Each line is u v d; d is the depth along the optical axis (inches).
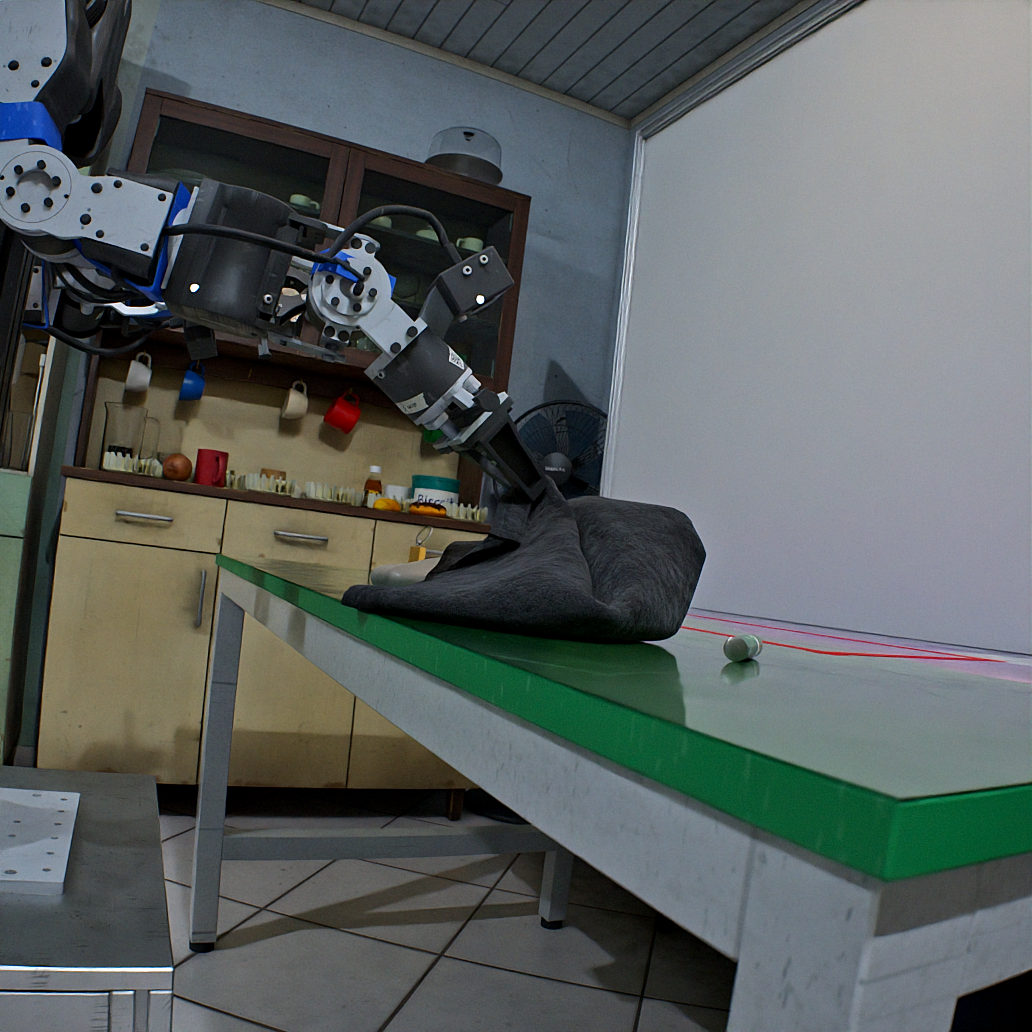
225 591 52.40
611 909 71.19
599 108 119.64
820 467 49.12
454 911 67.18
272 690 81.70
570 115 117.57
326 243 89.27
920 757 8.79
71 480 73.49
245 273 20.98
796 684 15.28
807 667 19.18
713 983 58.05
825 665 20.22
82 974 18.01
